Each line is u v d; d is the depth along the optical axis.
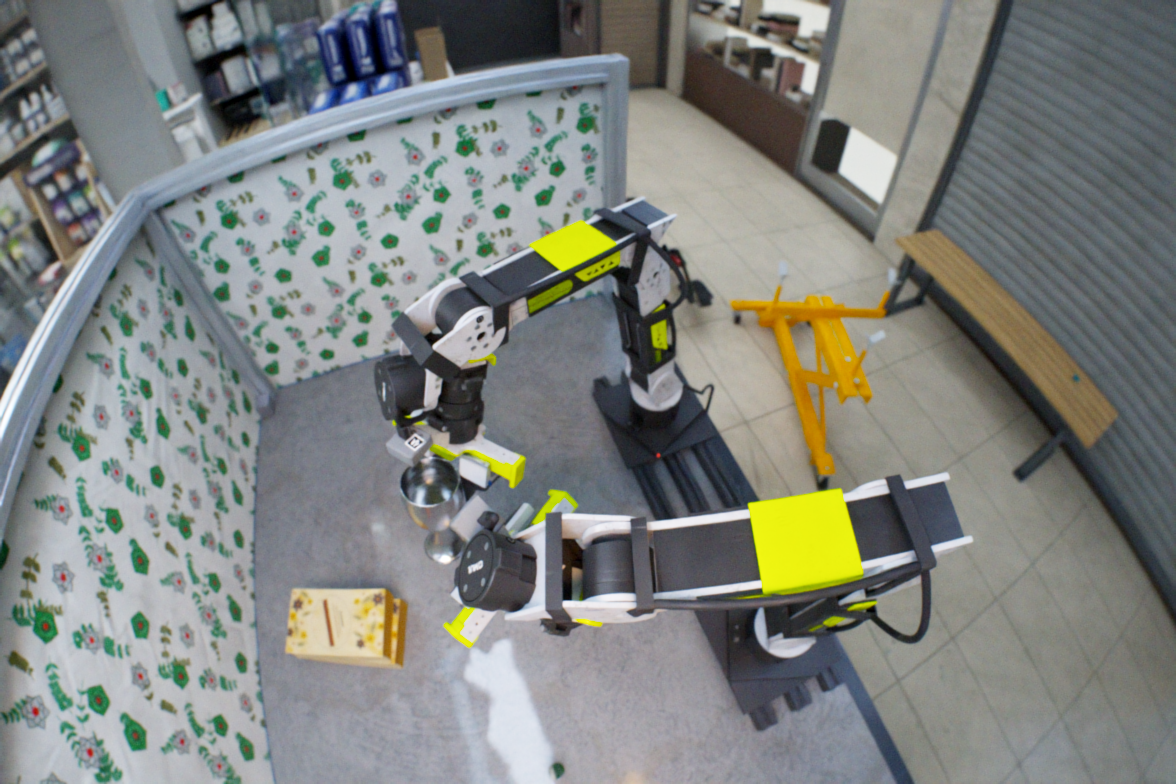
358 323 1.003
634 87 4.744
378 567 0.771
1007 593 1.429
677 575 0.325
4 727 0.148
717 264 2.710
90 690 0.277
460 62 5.406
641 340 0.696
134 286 0.571
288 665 0.642
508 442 0.943
